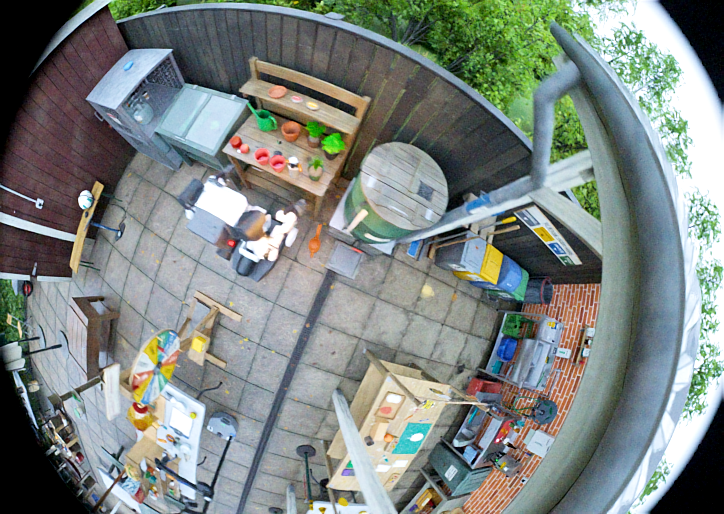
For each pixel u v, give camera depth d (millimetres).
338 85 1167
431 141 1378
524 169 1173
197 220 847
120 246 1518
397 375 1590
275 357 2012
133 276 1566
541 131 503
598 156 274
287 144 1491
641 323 98
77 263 910
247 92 1085
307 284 2209
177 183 1859
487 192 1602
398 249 2542
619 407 79
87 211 1013
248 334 1963
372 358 2038
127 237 1570
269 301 2074
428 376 2021
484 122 1026
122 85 594
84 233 988
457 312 2688
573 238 1450
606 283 218
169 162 1648
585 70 205
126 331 1424
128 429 1034
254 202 2135
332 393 2125
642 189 117
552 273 2238
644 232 117
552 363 1956
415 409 1596
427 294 2586
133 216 1619
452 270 2542
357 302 2336
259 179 1943
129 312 1485
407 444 1526
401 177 1223
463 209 1223
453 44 3047
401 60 857
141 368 626
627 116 122
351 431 1362
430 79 912
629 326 149
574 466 103
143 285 1610
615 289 196
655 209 94
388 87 1071
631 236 184
